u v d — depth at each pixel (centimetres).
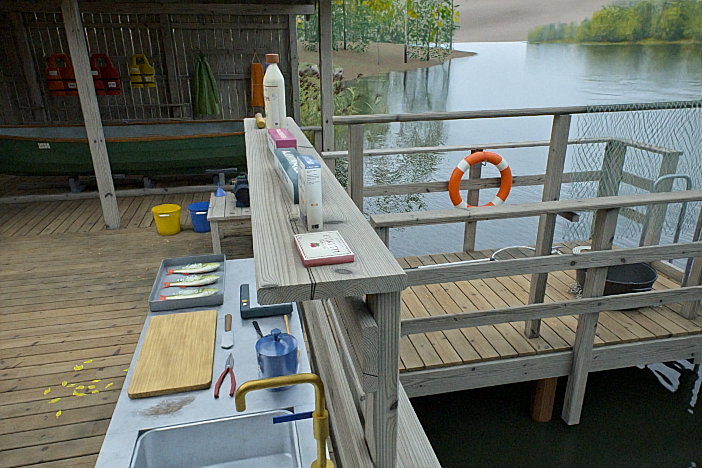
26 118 779.1
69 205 613.5
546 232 299.5
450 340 325.0
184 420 133.2
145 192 647.9
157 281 205.9
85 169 617.5
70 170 617.8
